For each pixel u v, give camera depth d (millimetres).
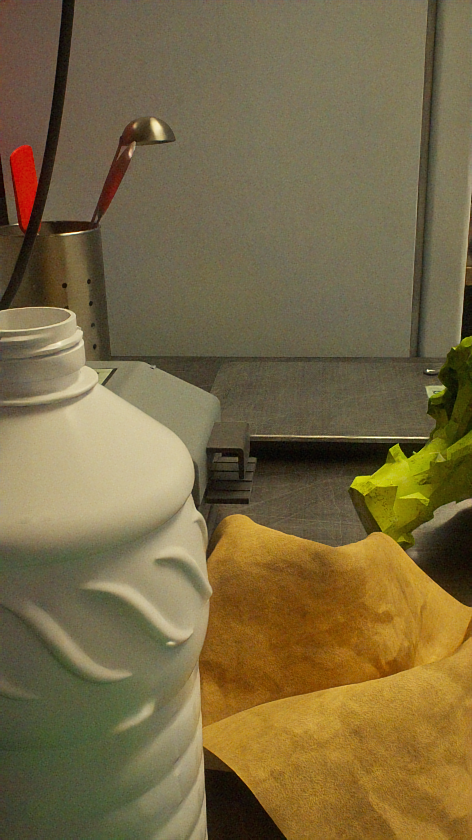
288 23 968
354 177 1024
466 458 566
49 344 196
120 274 1096
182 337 1120
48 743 200
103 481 192
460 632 499
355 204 1035
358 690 359
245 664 431
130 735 210
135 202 1060
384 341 1095
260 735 348
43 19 992
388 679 361
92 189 1060
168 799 227
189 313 1107
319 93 993
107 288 1105
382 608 438
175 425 563
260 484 704
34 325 215
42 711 194
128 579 194
